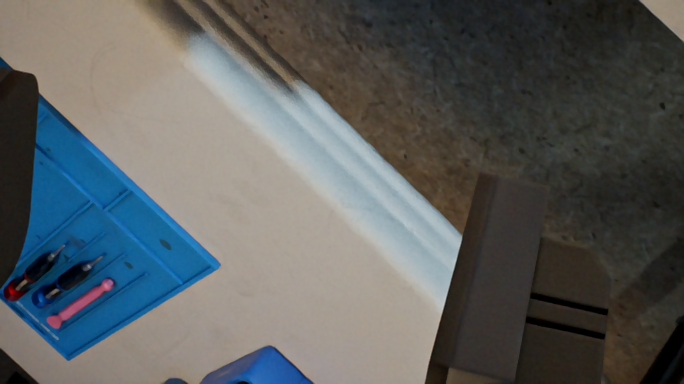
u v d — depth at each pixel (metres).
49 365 1.461
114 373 1.385
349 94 2.105
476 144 2.023
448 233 1.016
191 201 1.091
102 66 1.034
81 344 1.374
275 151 0.987
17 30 1.065
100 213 1.178
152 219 1.137
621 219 1.961
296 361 1.168
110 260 1.224
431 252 1.009
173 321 1.242
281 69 0.996
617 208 1.951
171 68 0.988
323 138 0.996
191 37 0.976
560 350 0.146
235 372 1.186
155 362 1.317
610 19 1.732
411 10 1.914
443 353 0.135
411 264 1.001
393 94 2.050
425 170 2.126
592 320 0.151
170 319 1.243
